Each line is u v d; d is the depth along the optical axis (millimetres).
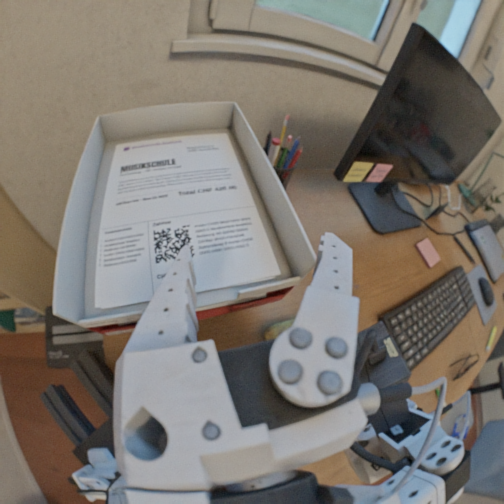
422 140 331
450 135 326
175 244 253
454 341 390
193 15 330
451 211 680
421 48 156
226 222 282
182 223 270
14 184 404
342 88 512
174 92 424
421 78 204
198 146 353
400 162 382
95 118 397
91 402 708
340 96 536
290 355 50
